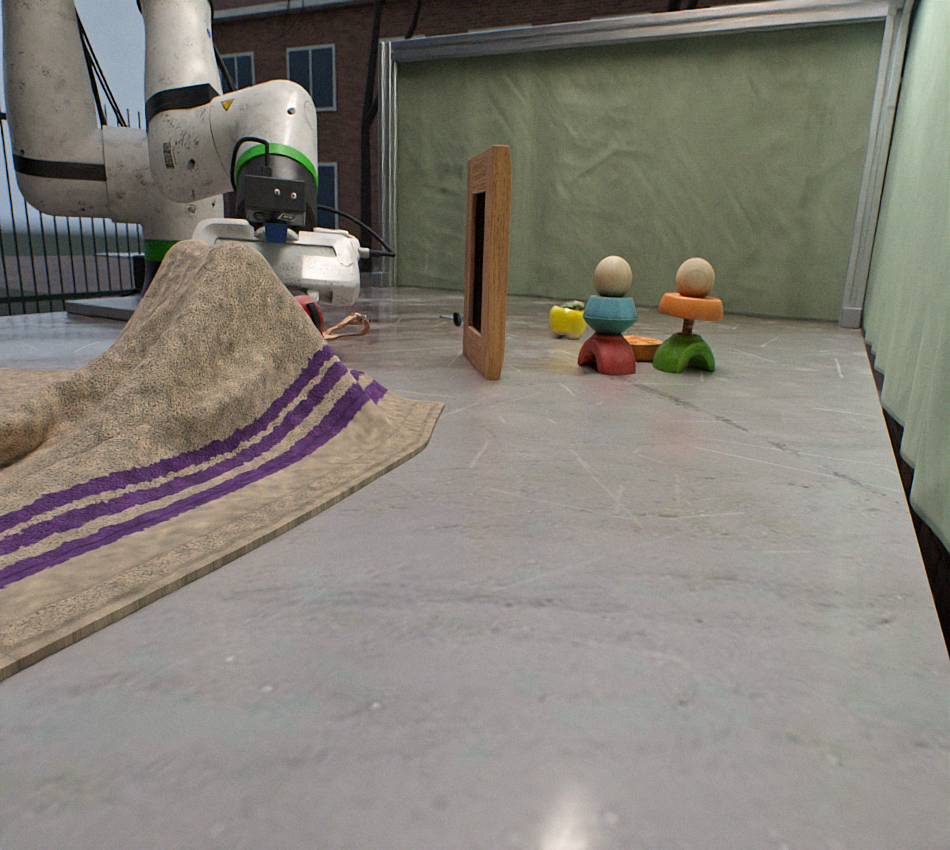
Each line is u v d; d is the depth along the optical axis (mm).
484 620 295
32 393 616
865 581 344
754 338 1220
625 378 822
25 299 6182
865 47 1411
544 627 292
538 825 194
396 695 245
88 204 1106
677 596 322
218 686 246
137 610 292
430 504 418
